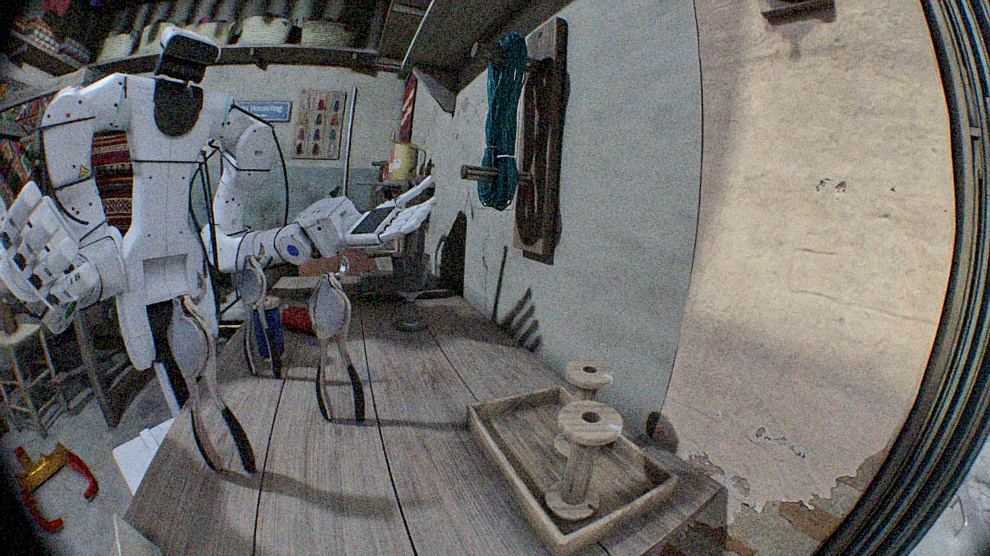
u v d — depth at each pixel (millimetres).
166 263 399
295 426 278
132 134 268
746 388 243
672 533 194
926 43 73
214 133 448
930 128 93
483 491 243
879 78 122
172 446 171
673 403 316
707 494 224
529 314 589
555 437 322
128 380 805
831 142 172
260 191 1734
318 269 1553
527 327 596
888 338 133
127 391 843
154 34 886
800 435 186
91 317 595
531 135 530
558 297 510
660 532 190
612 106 392
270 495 178
